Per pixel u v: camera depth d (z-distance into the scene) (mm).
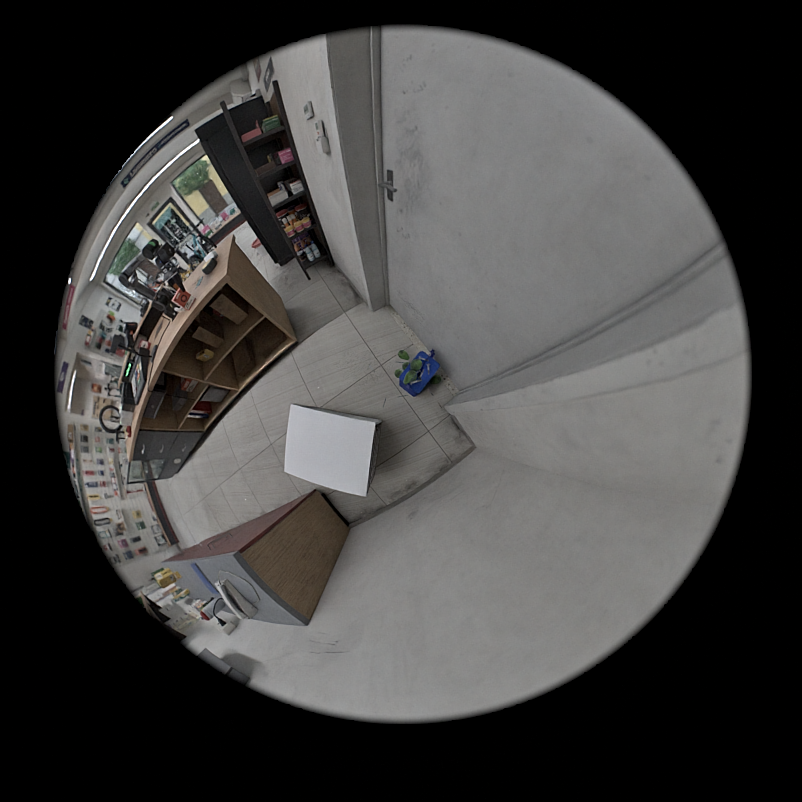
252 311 801
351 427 827
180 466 810
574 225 136
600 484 194
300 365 1258
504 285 412
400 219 556
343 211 574
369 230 657
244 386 1084
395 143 227
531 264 290
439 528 539
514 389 429
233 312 680
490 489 590
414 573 336
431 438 1164
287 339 1182
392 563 428
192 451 934
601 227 91
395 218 572
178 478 760
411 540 542
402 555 461
